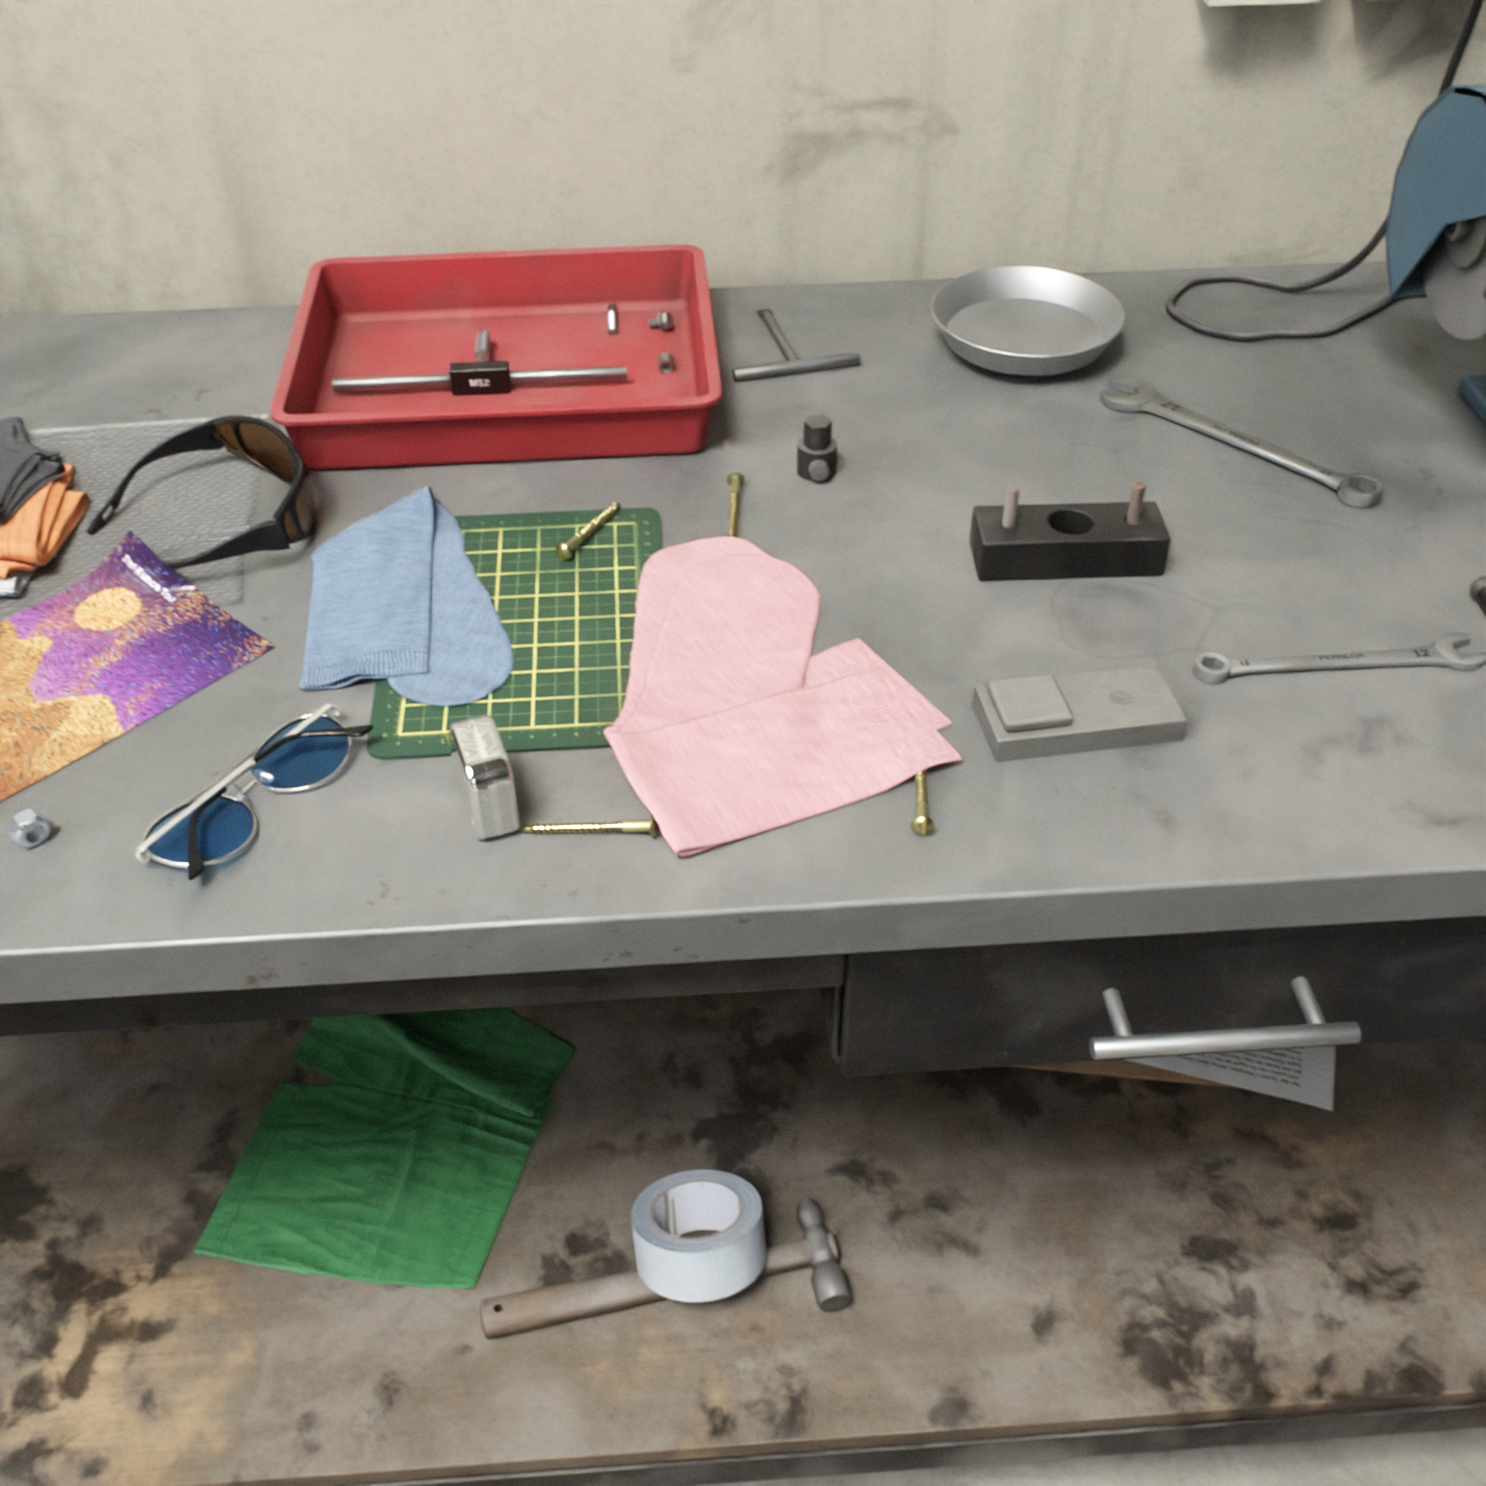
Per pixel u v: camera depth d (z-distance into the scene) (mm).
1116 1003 906
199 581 1036
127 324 1301
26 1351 1345
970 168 1308
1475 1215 1426
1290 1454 1470
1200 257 1374
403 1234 1421
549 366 1234
